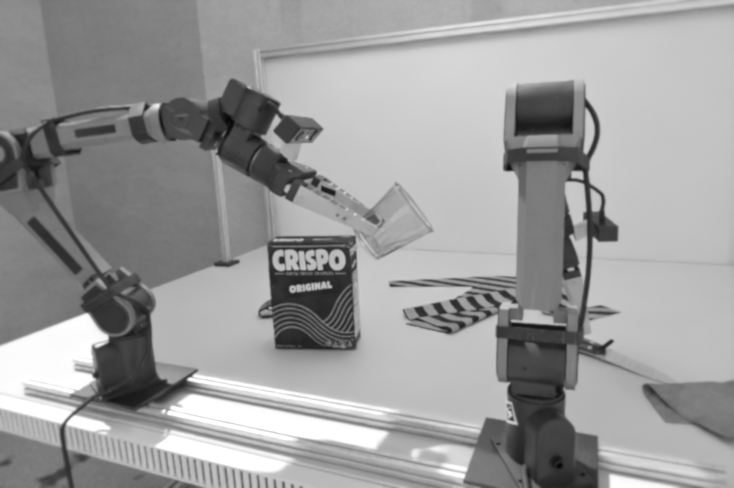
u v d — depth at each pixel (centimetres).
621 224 154.7
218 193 167.4
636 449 65.9
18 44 243.4
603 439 68.3
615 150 151.3
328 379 88.7
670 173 147.1
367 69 175.1
